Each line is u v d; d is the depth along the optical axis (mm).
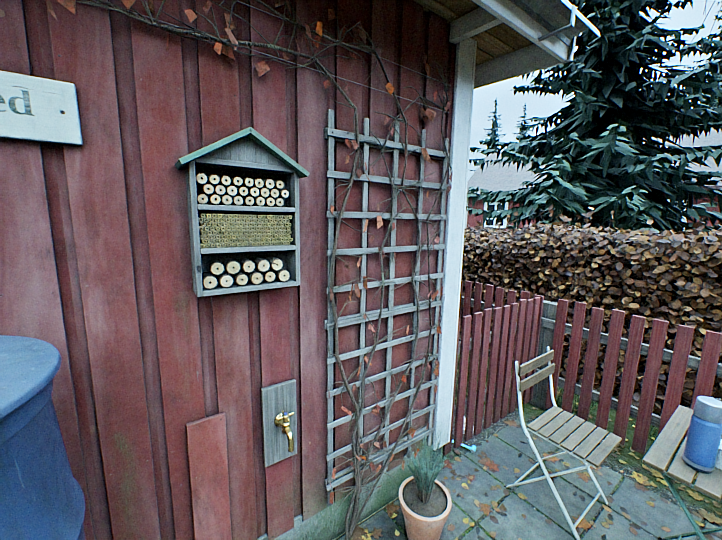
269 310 1194
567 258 2988
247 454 1223
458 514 1699
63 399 877
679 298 2327
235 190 985
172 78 921
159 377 1026
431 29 1467
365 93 1330
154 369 1014
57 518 517
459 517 1682
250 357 1196
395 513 1700
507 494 1828
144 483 1024
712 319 2347
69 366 875
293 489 1394
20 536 446
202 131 985
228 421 1161
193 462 1091
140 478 1015
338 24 1198
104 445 946
